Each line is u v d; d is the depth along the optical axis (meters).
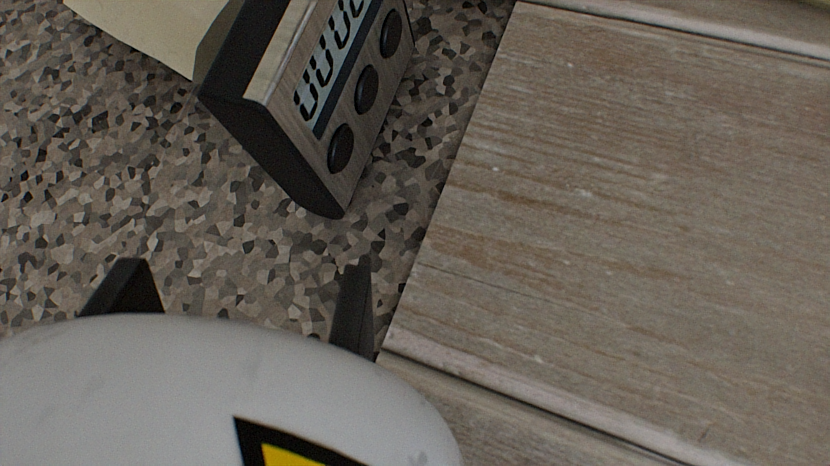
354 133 0.178
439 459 0.067
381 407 0.066
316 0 0.135
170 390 0.059
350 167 0.183
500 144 0.192
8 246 0.216
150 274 0.103
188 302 0.197
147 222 0.209
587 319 0.170
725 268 0.168
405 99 0.208
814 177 0.172
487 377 0.170
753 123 0.181
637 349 0.165
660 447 0.156
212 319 0.070
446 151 0.199
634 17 0.199
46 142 0.229
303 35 0.134
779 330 0.161
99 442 0.053
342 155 0.171
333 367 0.068
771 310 0.163
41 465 0.052
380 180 0.200
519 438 0.163
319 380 0.065
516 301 0.175
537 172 0.187
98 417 0.056
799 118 0.179
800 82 0.182
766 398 0.156
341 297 0.092
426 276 0.182
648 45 0.195
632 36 0.197
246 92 0.128
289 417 0.059
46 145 0.228
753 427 0.154
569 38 0.201
